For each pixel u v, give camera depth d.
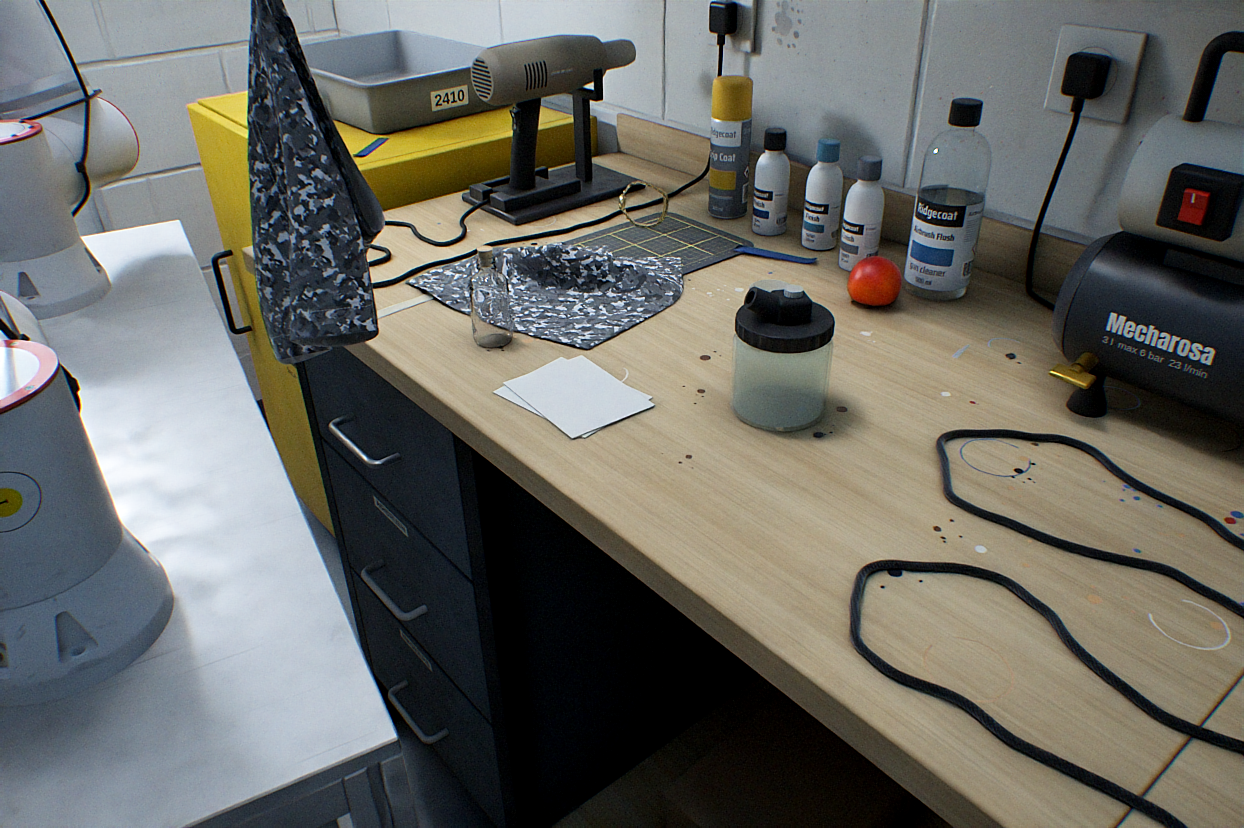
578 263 1.033
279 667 0.660
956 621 0.607
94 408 0.970
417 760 1.597
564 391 0.863
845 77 1.154
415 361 0.925
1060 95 0.951
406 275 1.097
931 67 1.060
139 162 2.038
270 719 0.621
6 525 0.585
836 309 1.006
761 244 1.169
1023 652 0.583
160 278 1.258
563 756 1.310
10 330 0.643
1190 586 0.627
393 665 1.458
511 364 0.916
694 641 1.414
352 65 1.755
